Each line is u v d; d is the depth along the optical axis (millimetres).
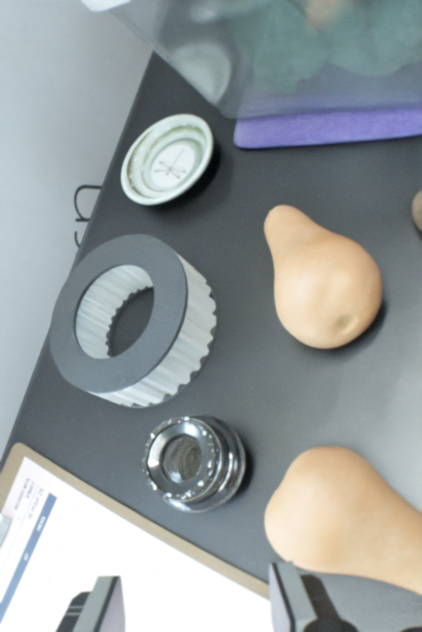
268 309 343
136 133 514
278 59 342
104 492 379
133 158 472
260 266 360
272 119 383
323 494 214
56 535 388
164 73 520
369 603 227
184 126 446
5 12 467
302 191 356
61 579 368
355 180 327
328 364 299
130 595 324
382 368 273
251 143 395
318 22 293
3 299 511
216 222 402
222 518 308
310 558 214
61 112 533
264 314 344
